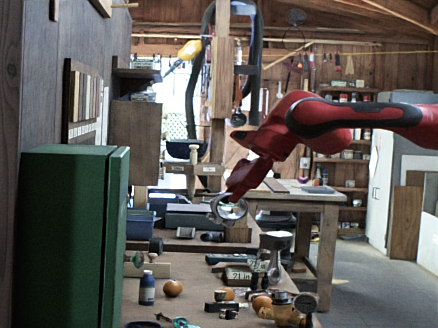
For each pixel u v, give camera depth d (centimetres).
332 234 580.1
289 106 203.0
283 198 575.6
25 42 133.3
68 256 137.2
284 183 652.9
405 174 807.2
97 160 134.7
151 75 347.3
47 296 138.4
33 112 145.6
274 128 202.9
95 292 137.6
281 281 278.5
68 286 137.9
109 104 328.1
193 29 963.6
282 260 620.0
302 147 971.6
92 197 135.6
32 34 139.5
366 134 960.2
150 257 277.8
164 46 969.0
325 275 584.3
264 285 265.3
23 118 135.9
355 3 843.5
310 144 197.9
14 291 137.0
